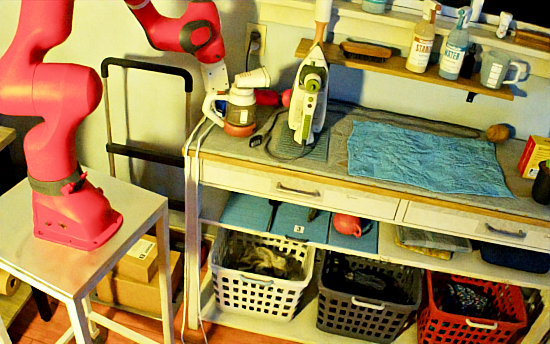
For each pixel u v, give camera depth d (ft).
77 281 3.208
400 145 5.113
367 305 5.493
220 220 5.199
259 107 5.457
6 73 2.909
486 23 5.341
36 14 2.930
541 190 4.441
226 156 4.670
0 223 3.547
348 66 5.111
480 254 5.221
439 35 5.179
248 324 6.163
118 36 5.938
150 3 4.305
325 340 6.083
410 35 5.245
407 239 5.103
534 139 4.743
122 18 5.795
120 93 6.390
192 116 6.381
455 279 6.599
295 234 5.153
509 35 5.258
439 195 4.466
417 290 5.797
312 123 4.966
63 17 3.034
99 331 6.092
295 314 6.383
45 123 3.268
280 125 5.180
